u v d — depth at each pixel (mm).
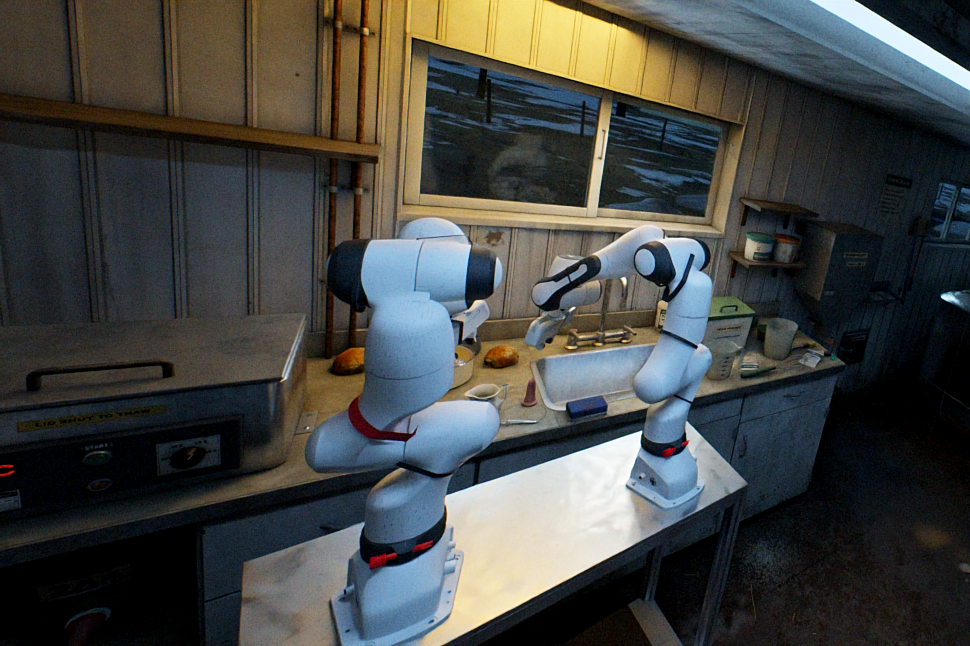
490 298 1739
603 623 1496
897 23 607
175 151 1166
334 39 1262
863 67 1514
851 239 2566
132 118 1048
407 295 742
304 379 1251
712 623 1460
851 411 3566
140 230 1169
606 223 1971
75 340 975
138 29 1083
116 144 1109
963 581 2301
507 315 1792
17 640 976
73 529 856
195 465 962
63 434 854
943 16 786
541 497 1155
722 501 1303
